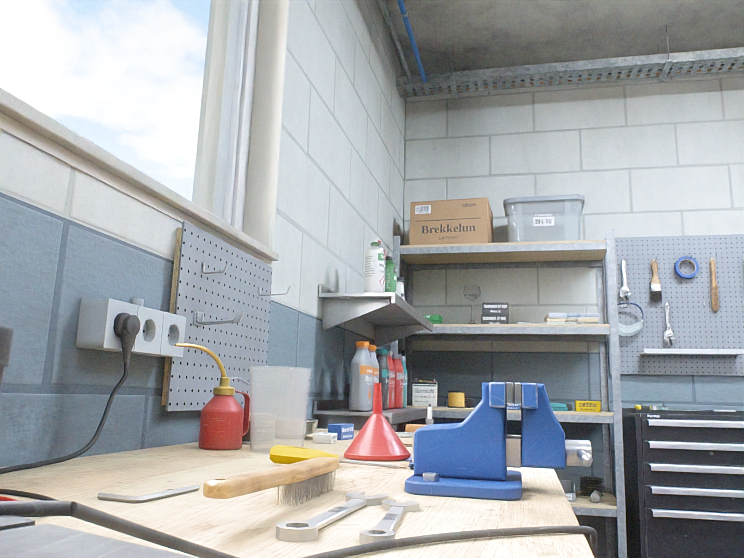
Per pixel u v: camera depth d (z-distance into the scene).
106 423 0.980
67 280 0.901
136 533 0.273
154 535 0.282
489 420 0.707
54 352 0.873
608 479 3.039
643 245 3.198
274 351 1.662
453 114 3.615
